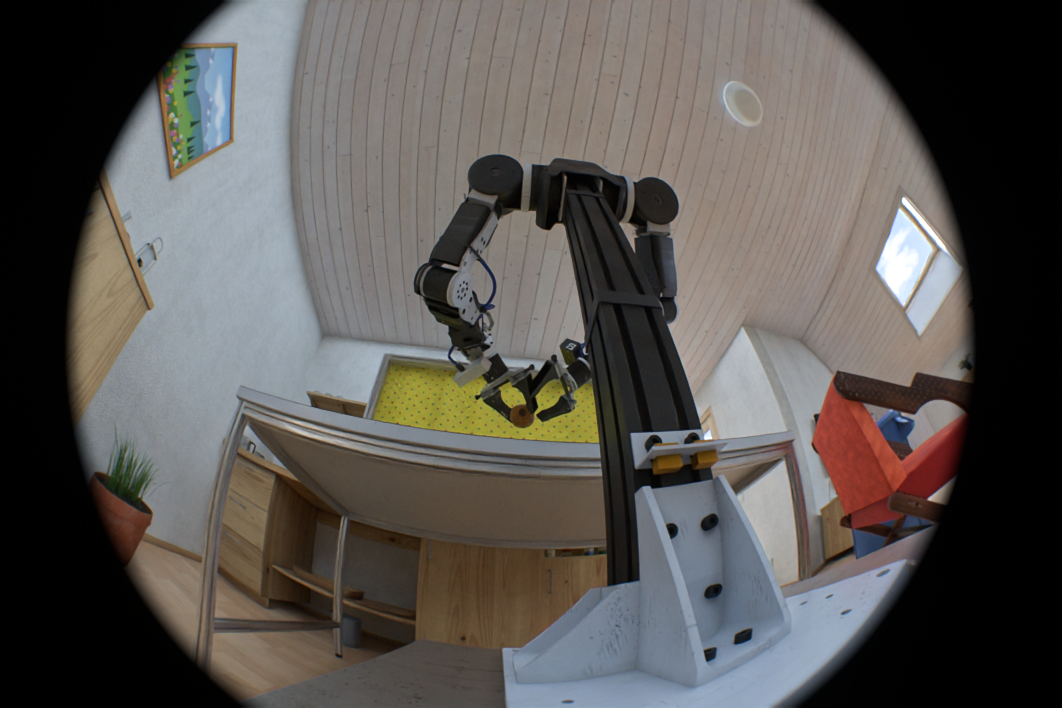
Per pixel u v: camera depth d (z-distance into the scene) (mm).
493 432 1484
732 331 2448
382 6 661
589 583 1194
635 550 146
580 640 102
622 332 275
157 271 480
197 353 899
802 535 374
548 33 967
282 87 847
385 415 1462
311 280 2170
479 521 867
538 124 1438
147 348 463
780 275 1960
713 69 922
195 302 845
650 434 194
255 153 981
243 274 1284
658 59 995
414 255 2063
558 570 1244
